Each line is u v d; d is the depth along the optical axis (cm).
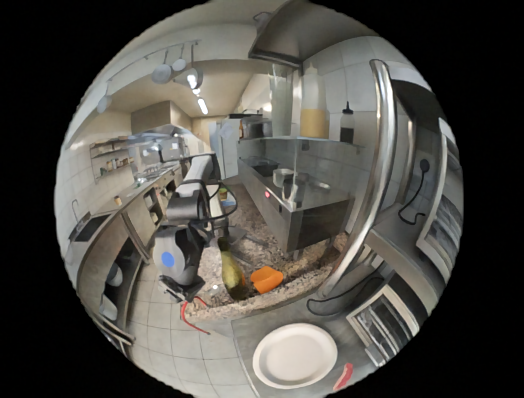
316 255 57.3
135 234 117.5
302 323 25.6
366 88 27.6
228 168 145.3
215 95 213.7
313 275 36.2
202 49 38.5
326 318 26.3
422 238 8.7
